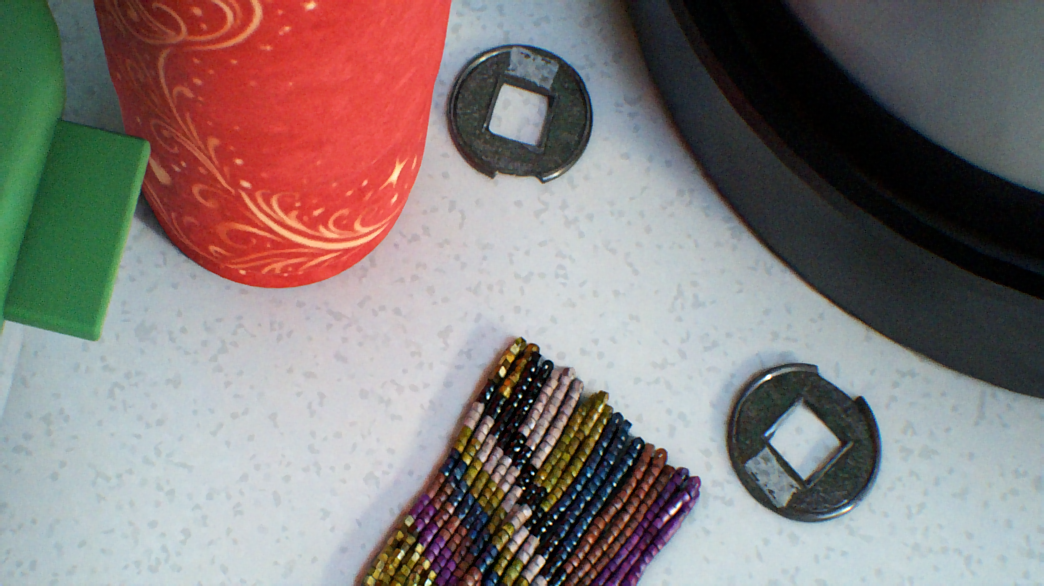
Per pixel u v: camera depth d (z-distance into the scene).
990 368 0.479
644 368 0.484
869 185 0.484
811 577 0.467
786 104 0.491
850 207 0.472
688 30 0.487
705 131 0.494
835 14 0.466
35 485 0.471
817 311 0.490
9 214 0.418
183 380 0.481
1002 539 0.471
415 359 0.484
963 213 0.473
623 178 0.501
